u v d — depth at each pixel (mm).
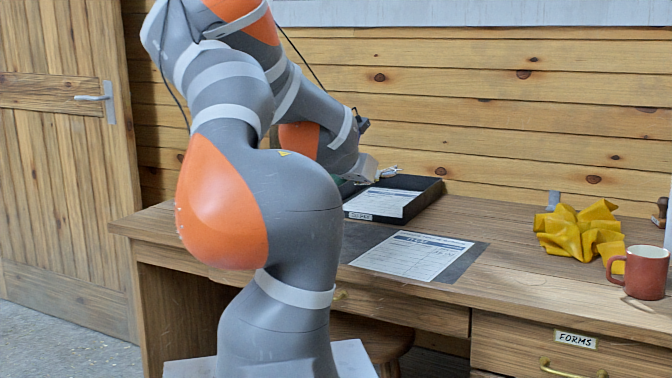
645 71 1721
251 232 882
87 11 2378
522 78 1879
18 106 2716
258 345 946
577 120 1834
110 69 2377
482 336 1410
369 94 2129
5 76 2712
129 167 2455
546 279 1429
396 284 1448
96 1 2329
